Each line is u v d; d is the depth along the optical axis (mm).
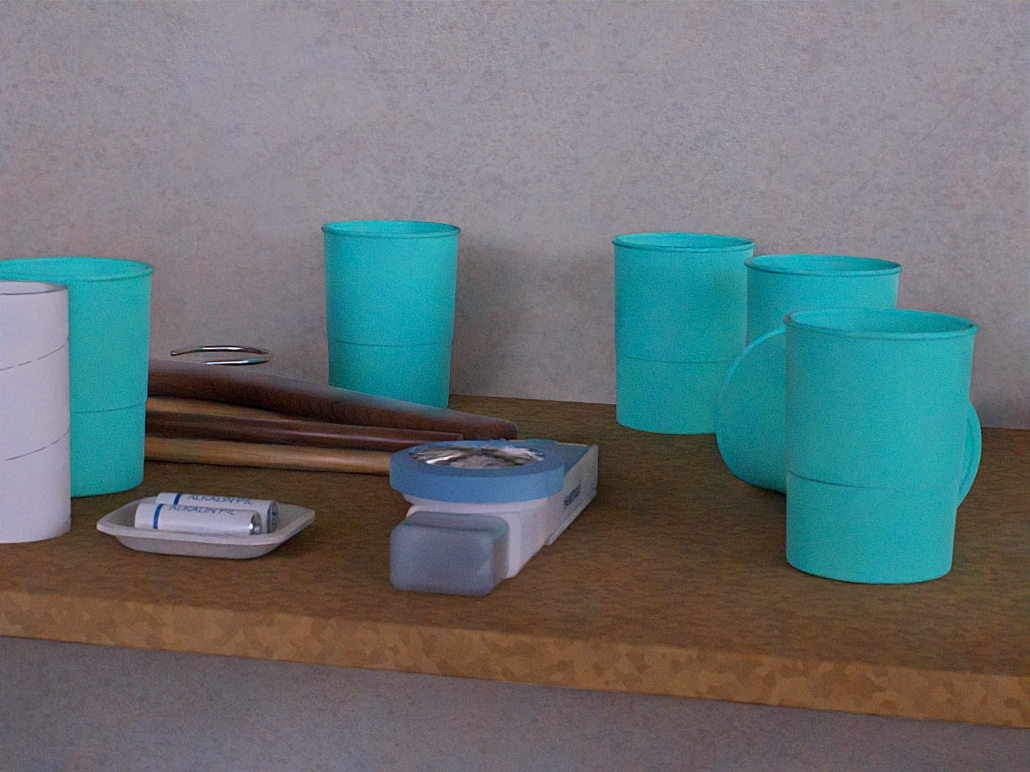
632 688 756
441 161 1252
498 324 1260
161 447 1029
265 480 1005
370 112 1257
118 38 1285
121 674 1349
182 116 1283
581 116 1230
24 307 864
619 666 756
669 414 1135
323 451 1016
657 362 1132
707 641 760
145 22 1279
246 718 1335
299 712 1326
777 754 1263
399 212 1263
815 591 830
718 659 748
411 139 1254
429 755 1312
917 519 839
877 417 828
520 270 1252
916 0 1179
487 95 1240
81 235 1309
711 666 749
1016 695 727
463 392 1271
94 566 843
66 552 864
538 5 1226
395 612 788
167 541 856
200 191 1288
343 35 1254
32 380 870
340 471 1016
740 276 1133
